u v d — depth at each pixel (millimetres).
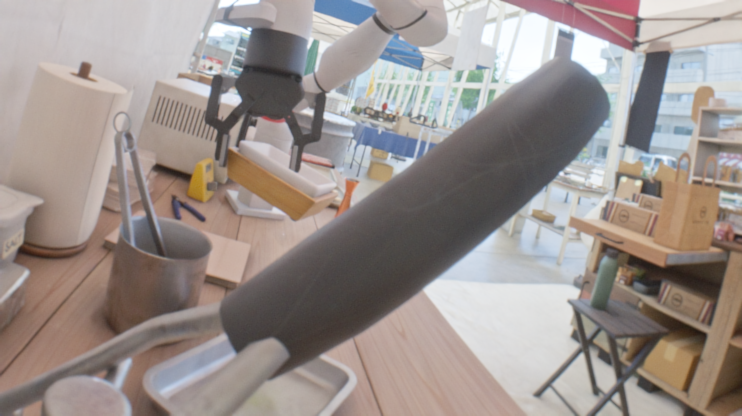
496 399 369
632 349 1380
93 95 440
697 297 1253
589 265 1828
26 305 276
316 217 959
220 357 329
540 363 1431
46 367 217
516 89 92
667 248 1187
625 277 1641
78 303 324
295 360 60
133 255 332
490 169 77
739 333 1056
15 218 314
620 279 1663
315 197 419
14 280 259
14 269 274
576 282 2527
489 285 2342
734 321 1036
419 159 86
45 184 388
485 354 1468
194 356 298
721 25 2336
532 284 2470
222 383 51
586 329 1629
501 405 358
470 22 2725
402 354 443
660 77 2727
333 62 829
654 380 1187
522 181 78
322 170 1559
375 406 327
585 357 1219
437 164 80
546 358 1480
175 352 319
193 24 1784
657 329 1062
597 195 3264
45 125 400
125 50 1067
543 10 2828
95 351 75
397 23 689
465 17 2833
